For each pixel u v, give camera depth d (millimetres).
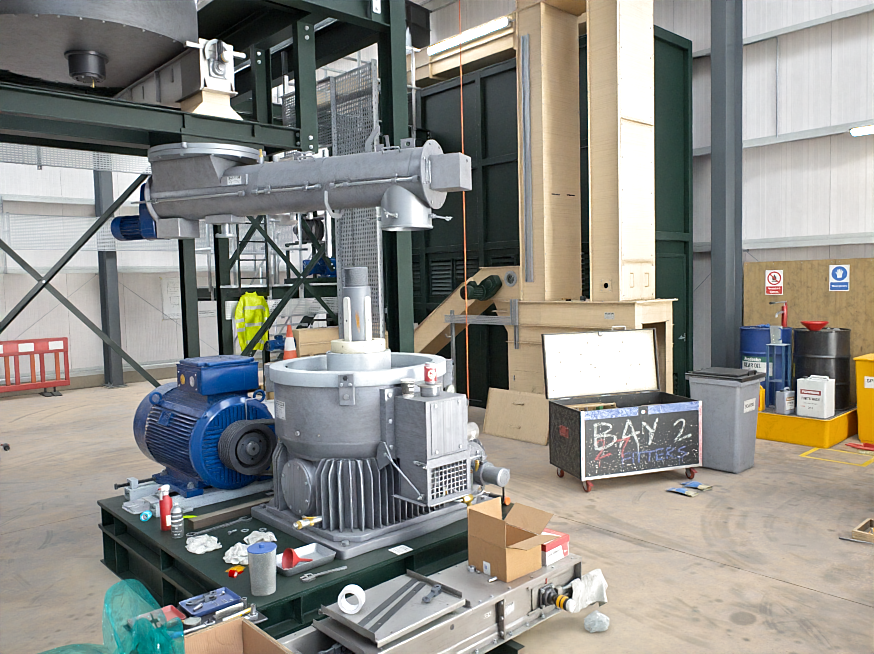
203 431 4344
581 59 8435
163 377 13937
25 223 11809
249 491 4713
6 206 12188
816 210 8370
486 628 3217
